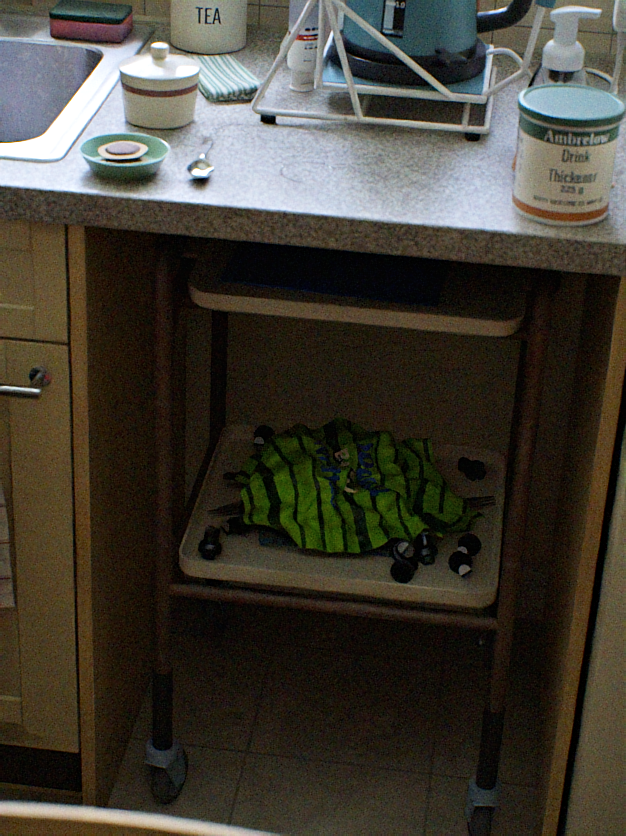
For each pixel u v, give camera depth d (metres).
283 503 2.159
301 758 2.399
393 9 1.978
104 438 2.050
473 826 2.235
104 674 2.194
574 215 1.782
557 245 1.770
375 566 2.167
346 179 1.873
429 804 2.330
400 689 2.540
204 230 1.811
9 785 2.316
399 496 2.201
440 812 2.317
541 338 1.886
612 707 1.972
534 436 1.959
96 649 2.129
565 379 2.520
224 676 2.548
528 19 2.271
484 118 2.024
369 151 1.949
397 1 1.973
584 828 2.060
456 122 2.044
